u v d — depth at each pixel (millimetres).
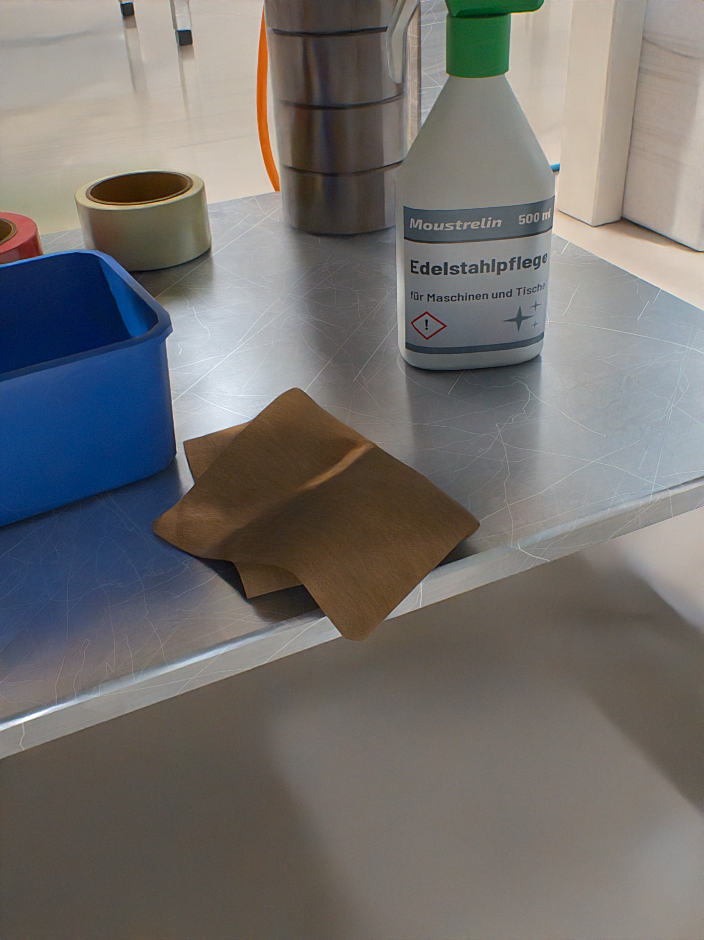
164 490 464
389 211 750
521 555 421
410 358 554
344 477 435
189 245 712
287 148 731
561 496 445
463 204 494
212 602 394
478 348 542
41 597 402
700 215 1047
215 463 457
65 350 547
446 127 483
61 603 398
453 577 409
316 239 747
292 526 404
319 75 682
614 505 437
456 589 414
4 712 349
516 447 482
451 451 481
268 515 431
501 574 422
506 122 483
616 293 634
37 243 649
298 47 678
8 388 403
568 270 670
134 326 491
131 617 389
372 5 661
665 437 483
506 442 486
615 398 518
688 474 455
